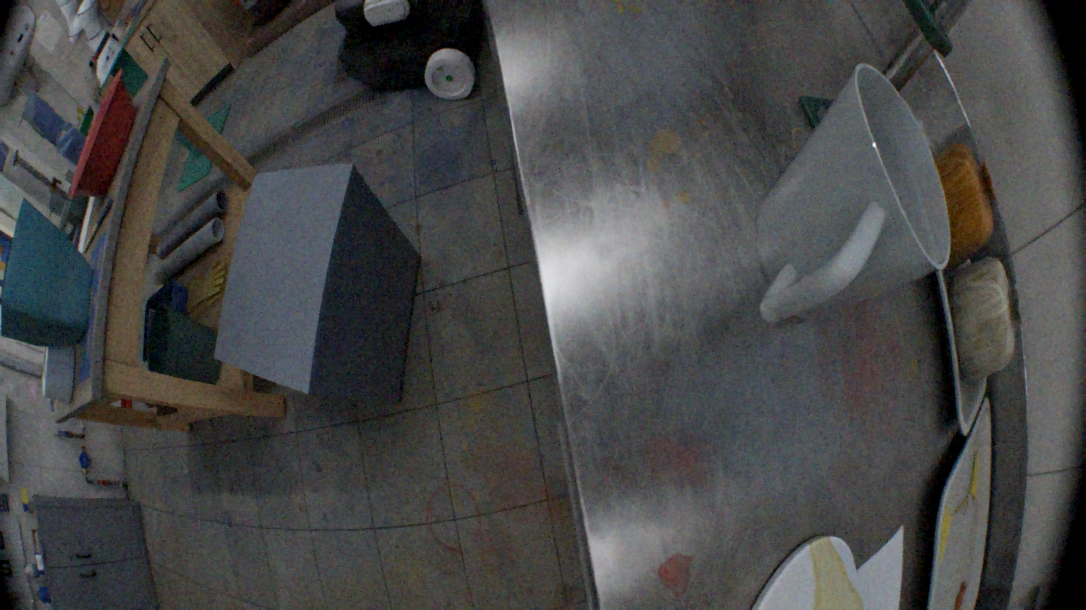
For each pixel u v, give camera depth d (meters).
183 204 1.265
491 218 1.115
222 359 0.555
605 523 0.150
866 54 0.225
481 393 1.004
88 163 0.233
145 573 0.736
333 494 0.945
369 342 0.783
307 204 0.617
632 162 0.189
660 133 0.193
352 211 0.657
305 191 0.624
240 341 0.561
